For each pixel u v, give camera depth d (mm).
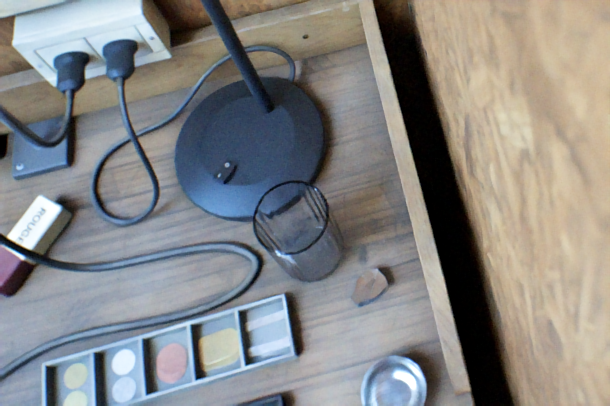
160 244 658
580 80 194
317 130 694
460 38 416
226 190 658
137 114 731
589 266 235
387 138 710
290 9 701
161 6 657
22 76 669
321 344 609
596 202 207
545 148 259
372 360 601
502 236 444
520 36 255
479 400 1428
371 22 691
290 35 718
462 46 415
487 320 735
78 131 722
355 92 738
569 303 283
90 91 702
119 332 615
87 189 688
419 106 964
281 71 753
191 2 664
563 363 331
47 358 606
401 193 679
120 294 635
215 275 642
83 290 637
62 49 609
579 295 261
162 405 586
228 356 601
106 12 602
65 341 607
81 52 617
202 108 708
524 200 331
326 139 711
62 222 662
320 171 693
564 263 274
